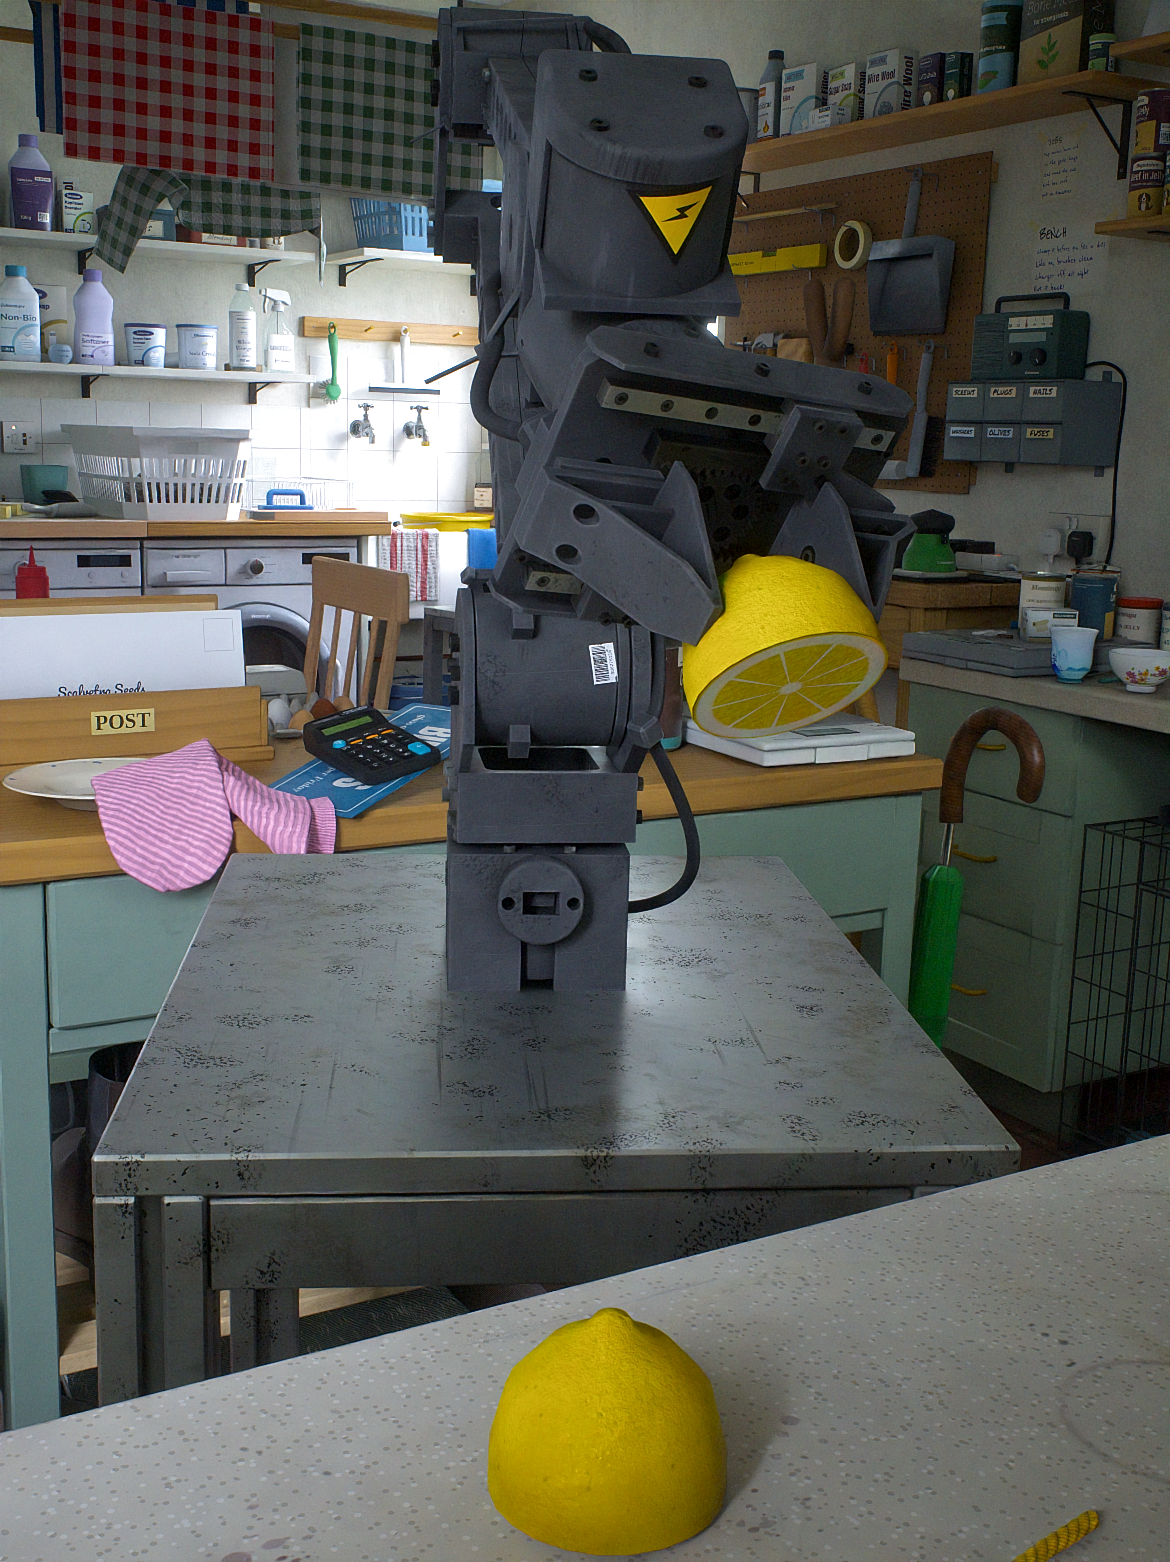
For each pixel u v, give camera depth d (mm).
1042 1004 2852
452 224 1006
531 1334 489
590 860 801
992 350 3486
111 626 1367
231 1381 460
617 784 799
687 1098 685
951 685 2952
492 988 809
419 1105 670
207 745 1240
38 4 3675
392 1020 765
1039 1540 395
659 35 4623
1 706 1300
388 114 3886
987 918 2950
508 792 793
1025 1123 3005
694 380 487
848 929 1523
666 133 506
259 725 1414
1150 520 3315
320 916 925
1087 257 3397
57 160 4798
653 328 537
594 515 484
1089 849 2813
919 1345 489
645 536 475
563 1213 637
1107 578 2941
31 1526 398
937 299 3627
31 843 1127
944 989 1776
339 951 864
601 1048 738
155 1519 401
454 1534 399
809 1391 463
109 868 1154
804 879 1474
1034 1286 525
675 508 491
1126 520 3367
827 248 4046
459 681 780
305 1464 424
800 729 1505
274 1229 628
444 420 5521
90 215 4706
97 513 4755
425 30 4115
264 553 4682
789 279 4178
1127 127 3286
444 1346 481
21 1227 1187
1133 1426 451
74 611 1410
